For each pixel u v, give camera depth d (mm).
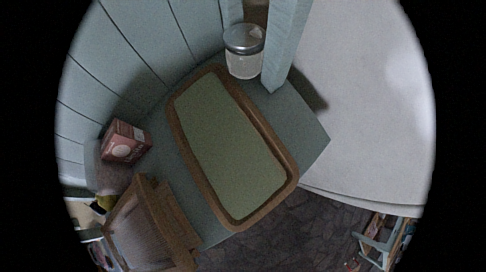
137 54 134
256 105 251
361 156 207
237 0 161
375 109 128
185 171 224
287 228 922
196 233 184
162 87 243
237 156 218
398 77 55
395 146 95
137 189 139
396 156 94
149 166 226
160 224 133
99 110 113
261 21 295
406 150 65
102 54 65
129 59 125
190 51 243
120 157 165
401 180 77
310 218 931
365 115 159
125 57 115
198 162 225
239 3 169
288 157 214
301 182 800
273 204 195
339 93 204
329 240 833
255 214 192
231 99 243
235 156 218
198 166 222
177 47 196
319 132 234
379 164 149
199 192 214
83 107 65
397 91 66
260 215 191
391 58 55
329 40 153
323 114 291
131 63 135
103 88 102
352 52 124
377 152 150
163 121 250
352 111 190
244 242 904
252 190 203
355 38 102
